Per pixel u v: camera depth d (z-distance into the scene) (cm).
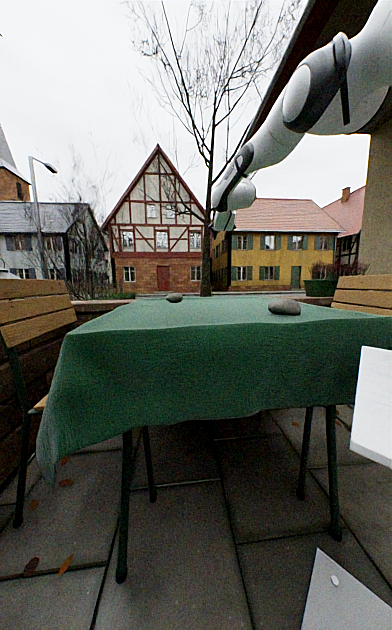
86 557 57.8
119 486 77.8
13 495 75.1
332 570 53.7
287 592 50.7
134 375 41.5
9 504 72.4
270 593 50.6
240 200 71.0
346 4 295.5
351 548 58.9
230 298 120.6
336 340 45.7
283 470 83.5
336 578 51.6
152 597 50.2
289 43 315.1
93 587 52.0
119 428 40.1
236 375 43.6
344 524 64.8
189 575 53.9
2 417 78.7
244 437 101.9
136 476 81.8
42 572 55.1
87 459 90.0
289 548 59.1
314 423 110.7
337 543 60.1
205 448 95.0
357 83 30.9
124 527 52.0
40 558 57.7
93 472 83.8
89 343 39.8
